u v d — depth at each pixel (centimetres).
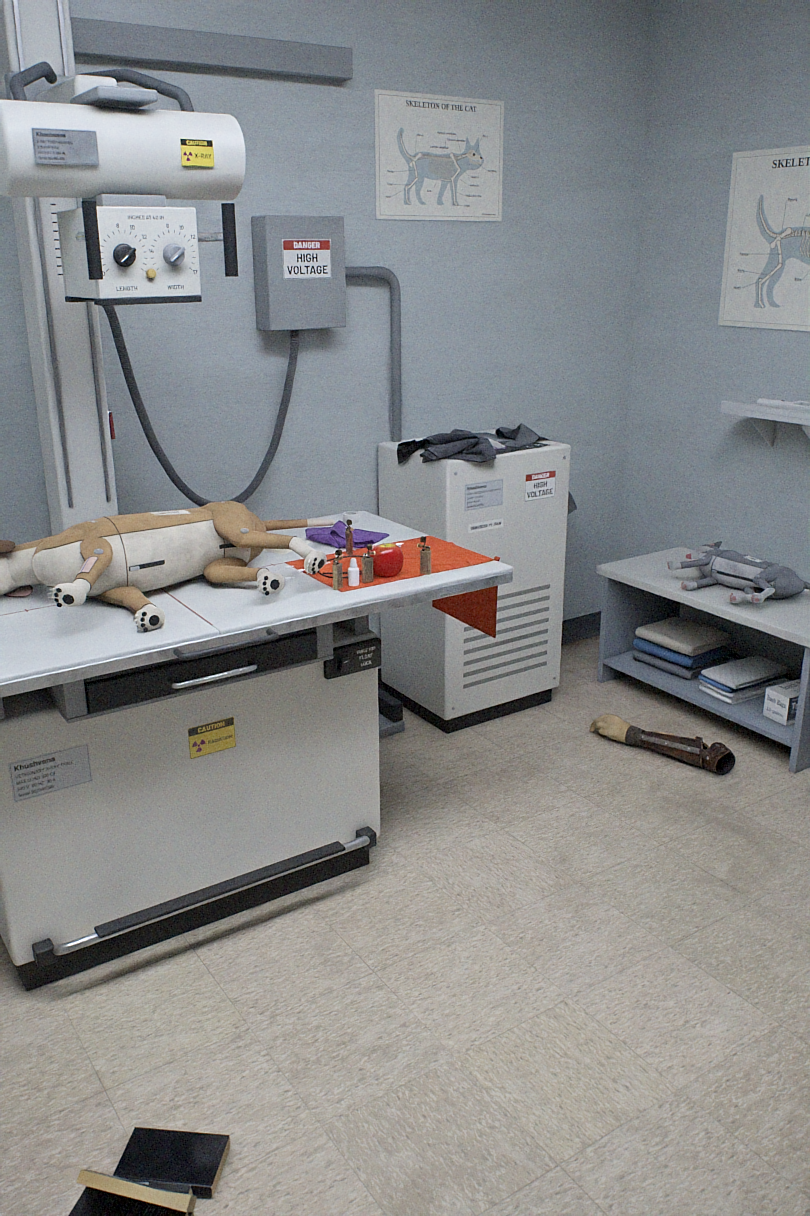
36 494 278.7
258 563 245.0
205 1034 205.8
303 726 235.9
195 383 295.4
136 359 283.9
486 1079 194.0
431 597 226.7
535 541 330.4
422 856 266.7
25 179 185.3
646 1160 176.0
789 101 313.7
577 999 214.8
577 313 368.7
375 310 322.0
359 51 295.4
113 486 264.7
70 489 257.8
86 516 262.8
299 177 295.9
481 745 326.9
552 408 374.3
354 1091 191.4
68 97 204.8
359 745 246.8
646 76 356.7
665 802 292.0
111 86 187.8
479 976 222.0
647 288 376.1
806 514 337.2
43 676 181.7
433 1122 184.4
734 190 336.2
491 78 322.3
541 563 334.6
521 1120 184.6
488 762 315.9
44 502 280.5
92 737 207.0
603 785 301.6
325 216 293.2
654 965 224.9
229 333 297.1
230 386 301.7
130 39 255.6
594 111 348.3
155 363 287.2
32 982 217.9
